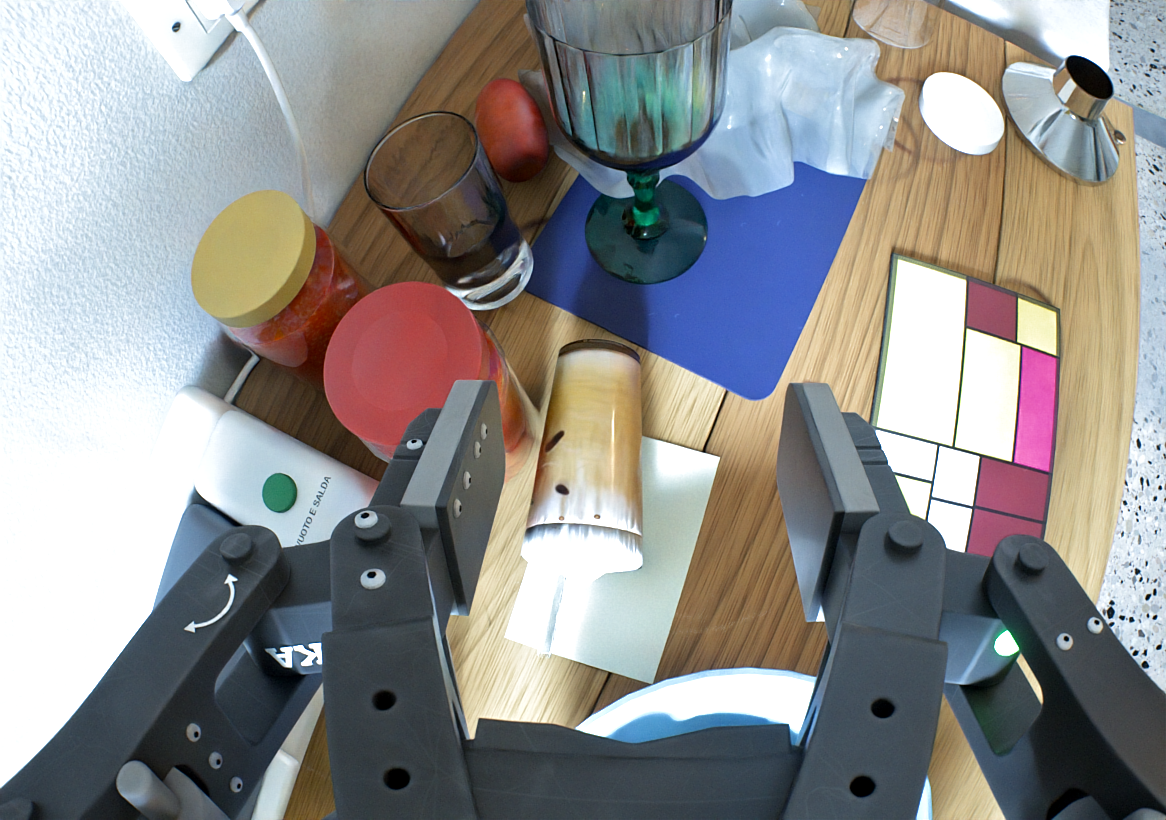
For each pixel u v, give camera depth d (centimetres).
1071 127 38.8
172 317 35.8
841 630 6.3
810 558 9.9
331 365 28.7
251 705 8.2
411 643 6.4
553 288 42.2
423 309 28.9
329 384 28.5
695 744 6.0
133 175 28.4
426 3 46.5
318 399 42.4
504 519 38.9
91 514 32.5
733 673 28.6
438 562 9.3
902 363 38.3
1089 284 38.5
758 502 37.6
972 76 44.4
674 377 40.1
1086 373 36.9
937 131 42.6
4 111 19.0
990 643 7.4
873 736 5.1
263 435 33.8
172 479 33.7
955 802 30.5
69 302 26.9
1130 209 39.6
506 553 38.4
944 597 7.7
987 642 7.4
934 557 7.7
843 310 40.1
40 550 28.0
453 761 5.2
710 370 39.6
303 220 31.2
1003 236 40.3
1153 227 128.0
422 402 27.7
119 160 26.9
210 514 33.3
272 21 33.0
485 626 37.3
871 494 9.0
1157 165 132.8
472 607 37.7
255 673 8.7
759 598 36.1
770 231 41.7
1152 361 118.9
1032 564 7.1
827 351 39.5
